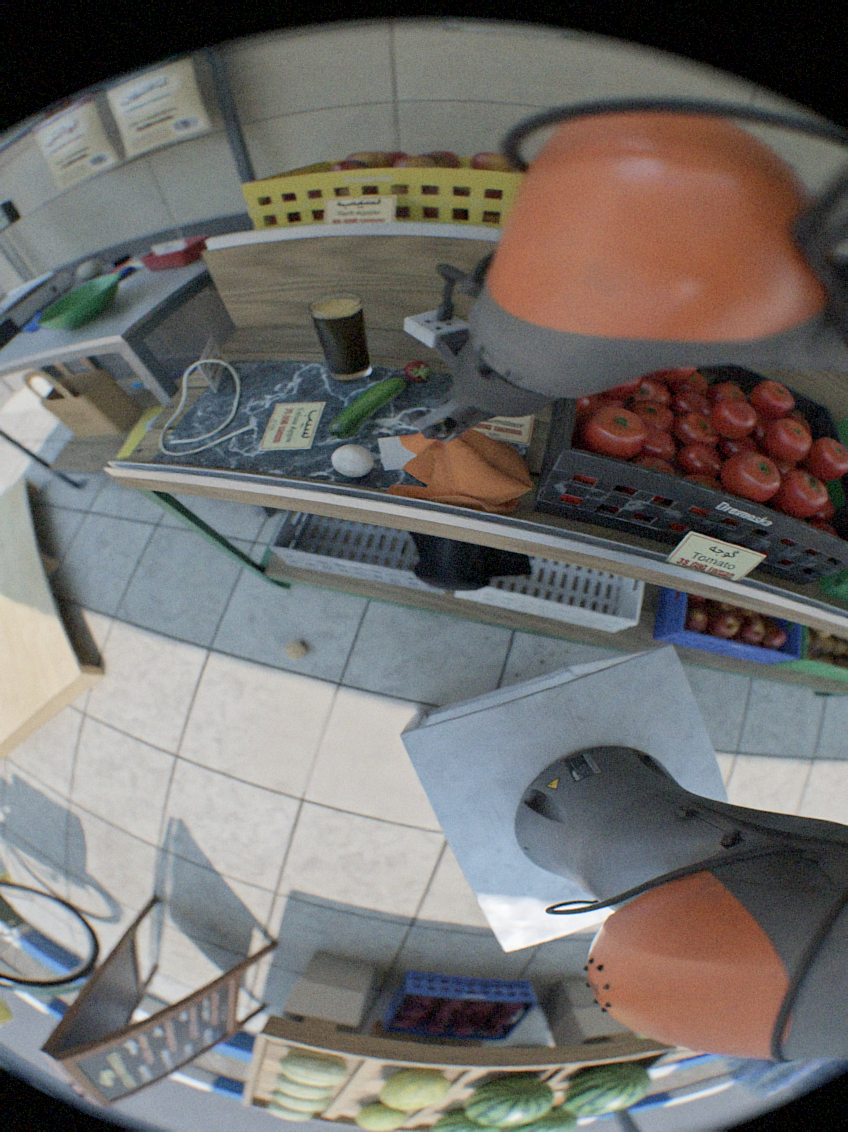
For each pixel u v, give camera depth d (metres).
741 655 0.927
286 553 0.937
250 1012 0.670
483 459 0.413
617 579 1.017
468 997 0.698
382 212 0.326
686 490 0.335
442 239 0.361
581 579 1.018
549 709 0.537
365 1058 0.353
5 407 1.596
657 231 0.062
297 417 0.508
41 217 0.315
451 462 0.406
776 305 0.073
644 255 0.074
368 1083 0.332
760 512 0.324
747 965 0.076
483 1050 0.409
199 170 0.343
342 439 0.496
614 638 0.980
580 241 0.081
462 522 0.427
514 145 0.054
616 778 0.417
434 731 0.531
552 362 0.166
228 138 0.236
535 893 0.455
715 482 0.368
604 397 0.390
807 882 0.112
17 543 1.138
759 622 0.935
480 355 0.212
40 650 1.018
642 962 0.122
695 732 0.519
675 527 0.426
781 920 0.089
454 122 0.249
